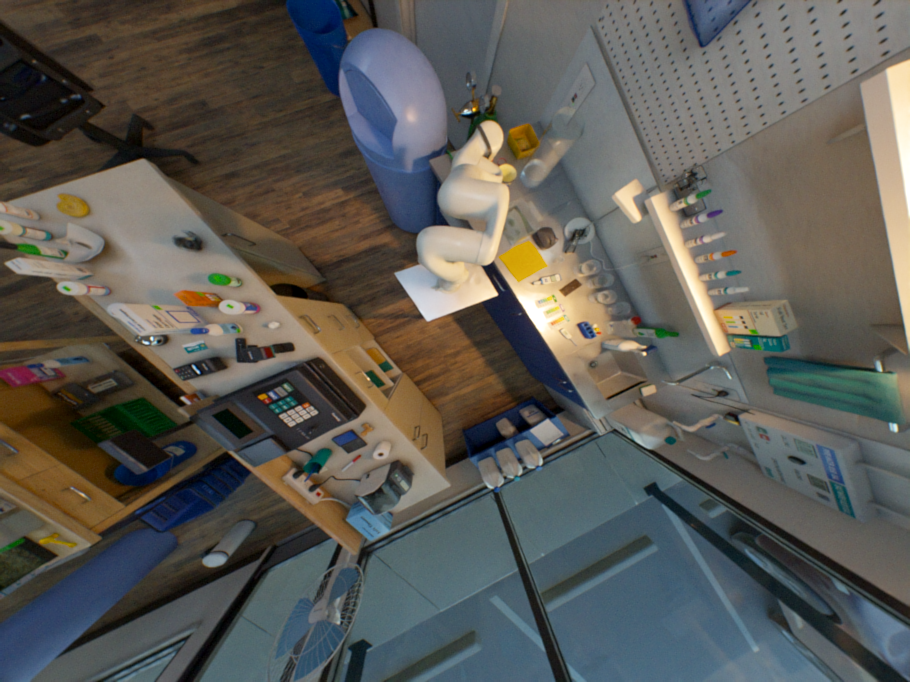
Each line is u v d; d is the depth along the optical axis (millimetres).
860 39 355
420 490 1076
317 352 905
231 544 1674
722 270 678
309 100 1490
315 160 1548
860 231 468
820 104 420
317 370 825
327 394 825
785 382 710
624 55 581
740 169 550
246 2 1367
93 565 1488
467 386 1987
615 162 765
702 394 1090
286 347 878
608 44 592
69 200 702
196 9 1337
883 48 346
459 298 998
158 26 1322
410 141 835
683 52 502
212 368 806
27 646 1160
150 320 666
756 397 883
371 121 870
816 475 797
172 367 833
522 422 2064
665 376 1202
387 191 1191
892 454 644
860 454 701
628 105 648
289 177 1539
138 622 1708
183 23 1337
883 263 470
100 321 1498
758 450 937
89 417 1345
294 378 767
